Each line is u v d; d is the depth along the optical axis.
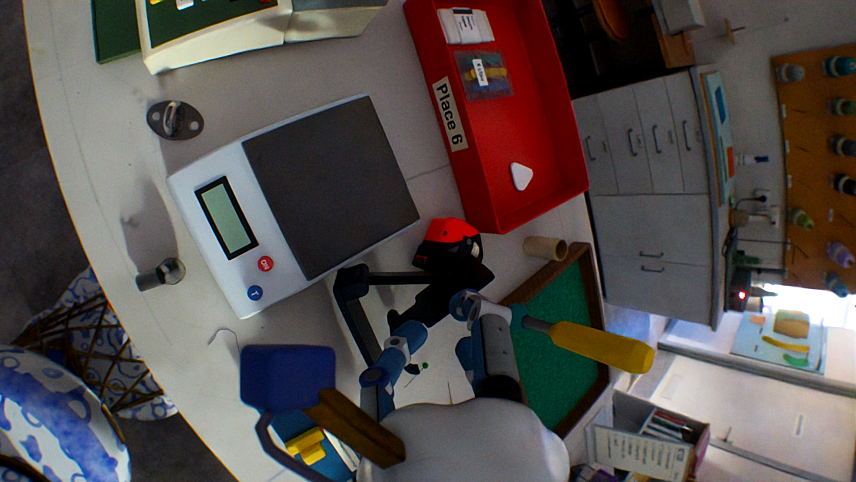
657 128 1.336
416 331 0.220
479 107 0.389
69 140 0.177
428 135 0.357
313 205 0.263
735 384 2.094
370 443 0.091
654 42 1.552
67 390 0.228
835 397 1.377
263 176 0.240
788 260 1.320
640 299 1.805
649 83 1.269
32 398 0.187
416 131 0.349
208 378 0.251
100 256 0.199
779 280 1.416
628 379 2.629
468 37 0.362
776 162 1.248
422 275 0.292
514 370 0.126
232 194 0.236
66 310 0.545
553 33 1.799
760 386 1.924
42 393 0.198
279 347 0.079
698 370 2.450
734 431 1.741
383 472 0.095
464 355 0.221
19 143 0.579
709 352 2.472
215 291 0.255
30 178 0.615
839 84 0.805
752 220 1.280
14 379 0.179
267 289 0.258
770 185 1.320
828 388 1.456
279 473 0.285
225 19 0.195
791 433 1.422
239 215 0.241
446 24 0.346
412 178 0.351
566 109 0.414
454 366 0.396
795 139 1.099
